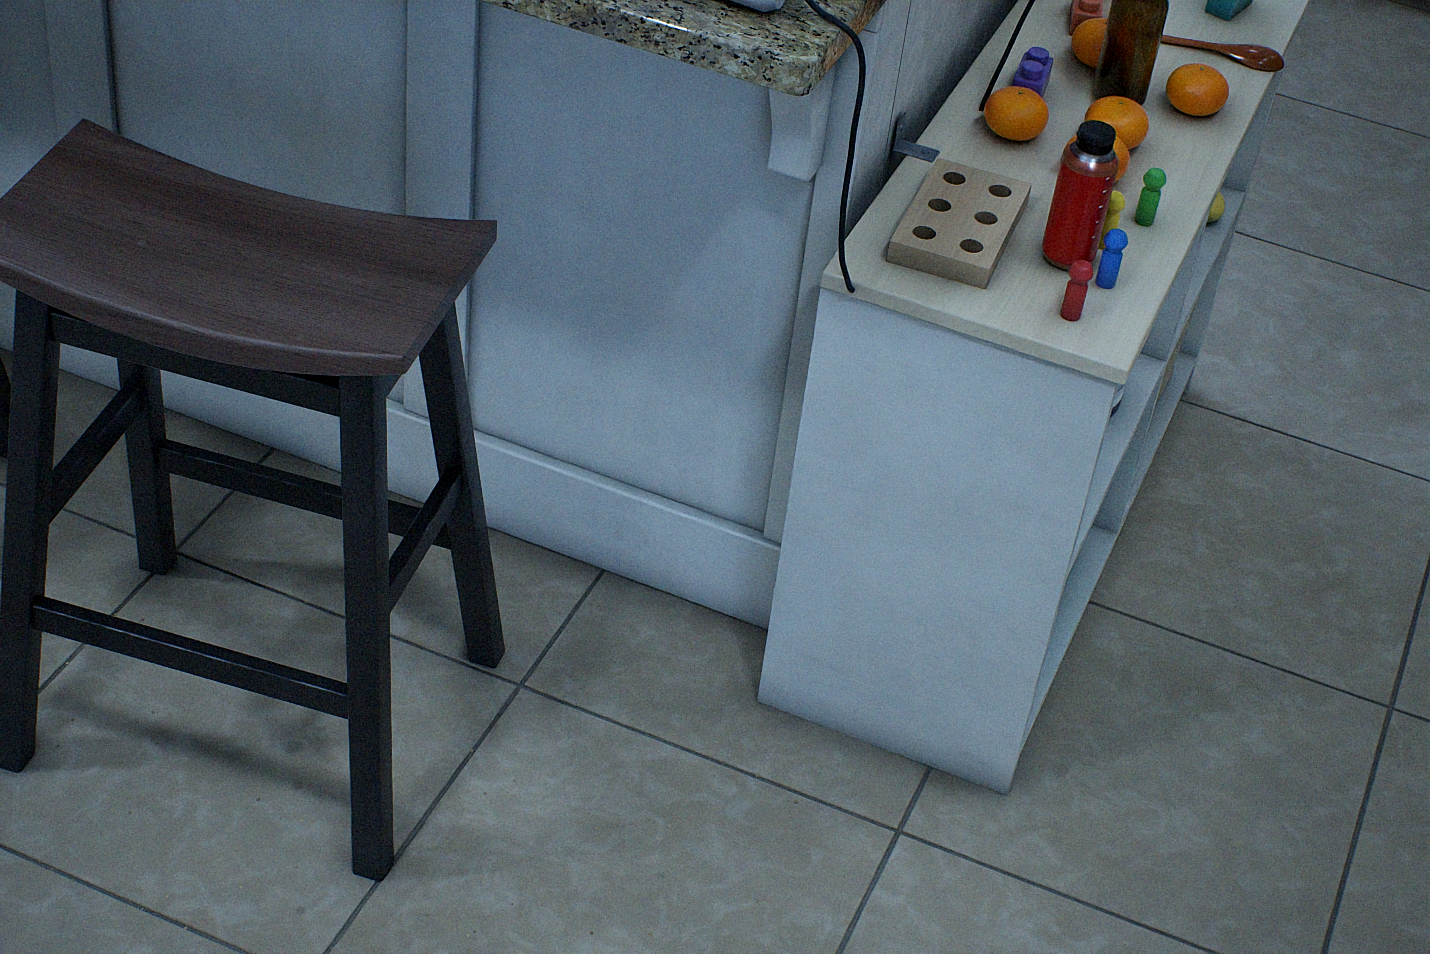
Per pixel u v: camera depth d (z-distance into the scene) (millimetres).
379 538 2092
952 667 2390
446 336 2166
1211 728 2578
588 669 2555
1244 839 2452
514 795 2400
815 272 2316
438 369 2200
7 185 2746
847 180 1979
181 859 2290
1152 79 2505
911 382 2195
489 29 2320
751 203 2313
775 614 2451
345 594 2124
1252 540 2844
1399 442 3032
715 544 2584
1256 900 2387
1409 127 3696
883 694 2455
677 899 2313
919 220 2194
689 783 2437
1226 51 2555
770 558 2562
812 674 2481
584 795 2409
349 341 1972
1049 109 2432
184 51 2506
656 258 2405
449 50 2341
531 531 2695
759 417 2475
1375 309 3273
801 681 2494
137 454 2449
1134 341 2114
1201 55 2559
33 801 2330
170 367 2060
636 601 2649
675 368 2483
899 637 2396
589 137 2348
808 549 2376
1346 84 3787
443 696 2501
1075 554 2285
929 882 2363
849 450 2276
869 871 2366
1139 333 2125
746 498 2552
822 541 2362
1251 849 2442
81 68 2567
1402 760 2568
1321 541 2855
